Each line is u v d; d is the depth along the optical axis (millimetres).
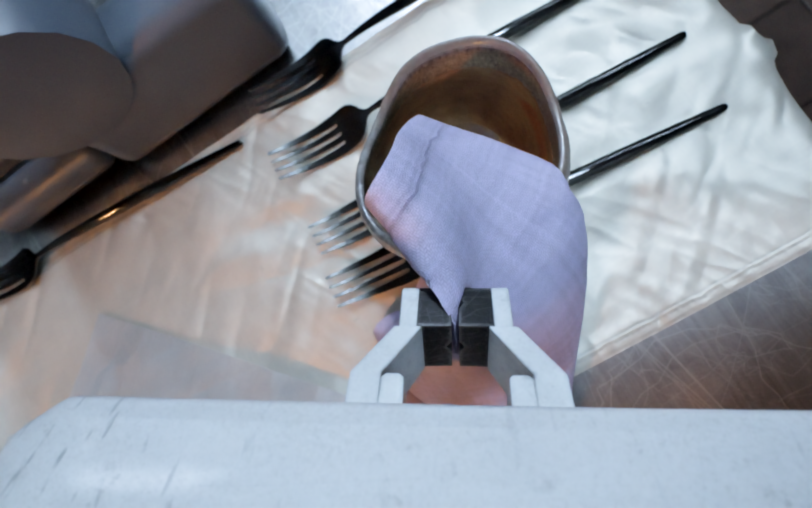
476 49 199
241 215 296
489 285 165
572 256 180
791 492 87
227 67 280
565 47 264
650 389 236
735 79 242
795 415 99
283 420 107
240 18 255
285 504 93
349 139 281
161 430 108
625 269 244
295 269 284
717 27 245
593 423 101
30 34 202
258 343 283
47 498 98
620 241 247
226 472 99
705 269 237
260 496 95
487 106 233
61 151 265
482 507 90
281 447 102
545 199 179
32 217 311
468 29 277
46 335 317
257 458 101
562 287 179
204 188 304
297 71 300
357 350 270
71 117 249
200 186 305
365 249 275
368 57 289
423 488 93
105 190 321
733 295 233
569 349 195
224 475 99
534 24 269
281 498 94
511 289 168
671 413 102
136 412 112
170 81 266
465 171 176
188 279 299
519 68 200
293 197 289
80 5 230
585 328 245
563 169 189
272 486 96
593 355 243
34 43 206
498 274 167
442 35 280
